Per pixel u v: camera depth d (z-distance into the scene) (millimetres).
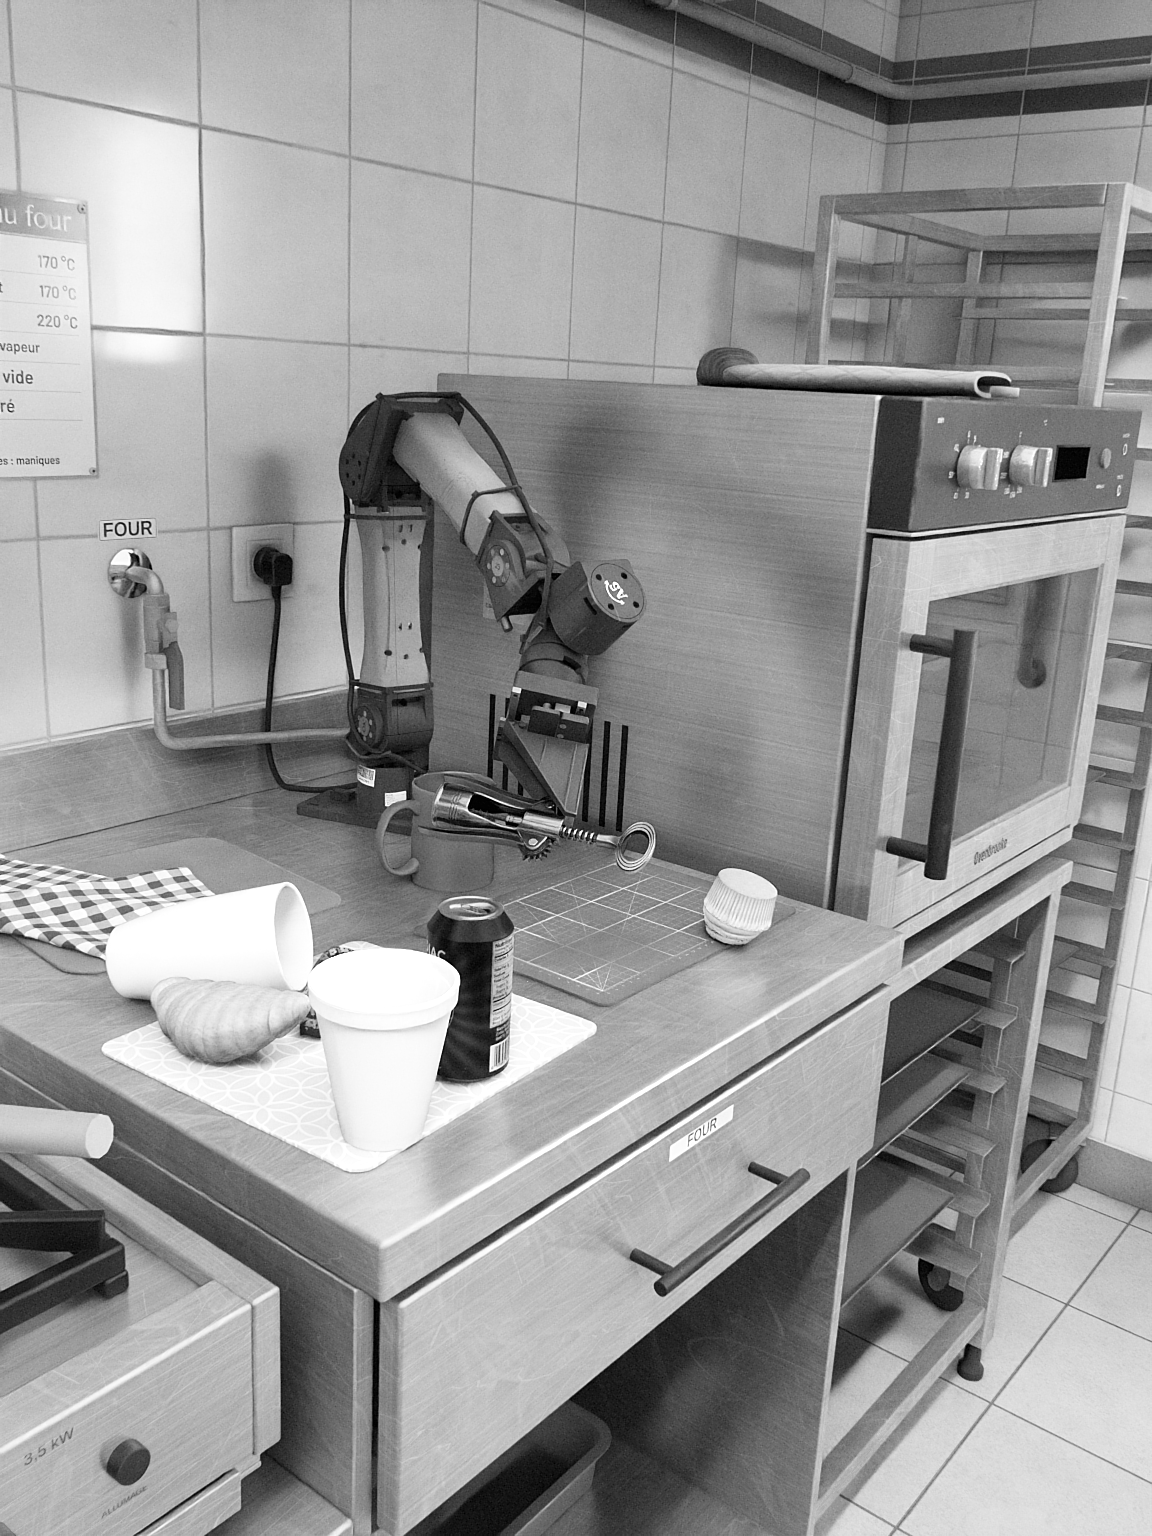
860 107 2352
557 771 1165
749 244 2182
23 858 1355
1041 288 1802
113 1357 729
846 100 2314
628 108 1893
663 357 2069
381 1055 839
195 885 1287
